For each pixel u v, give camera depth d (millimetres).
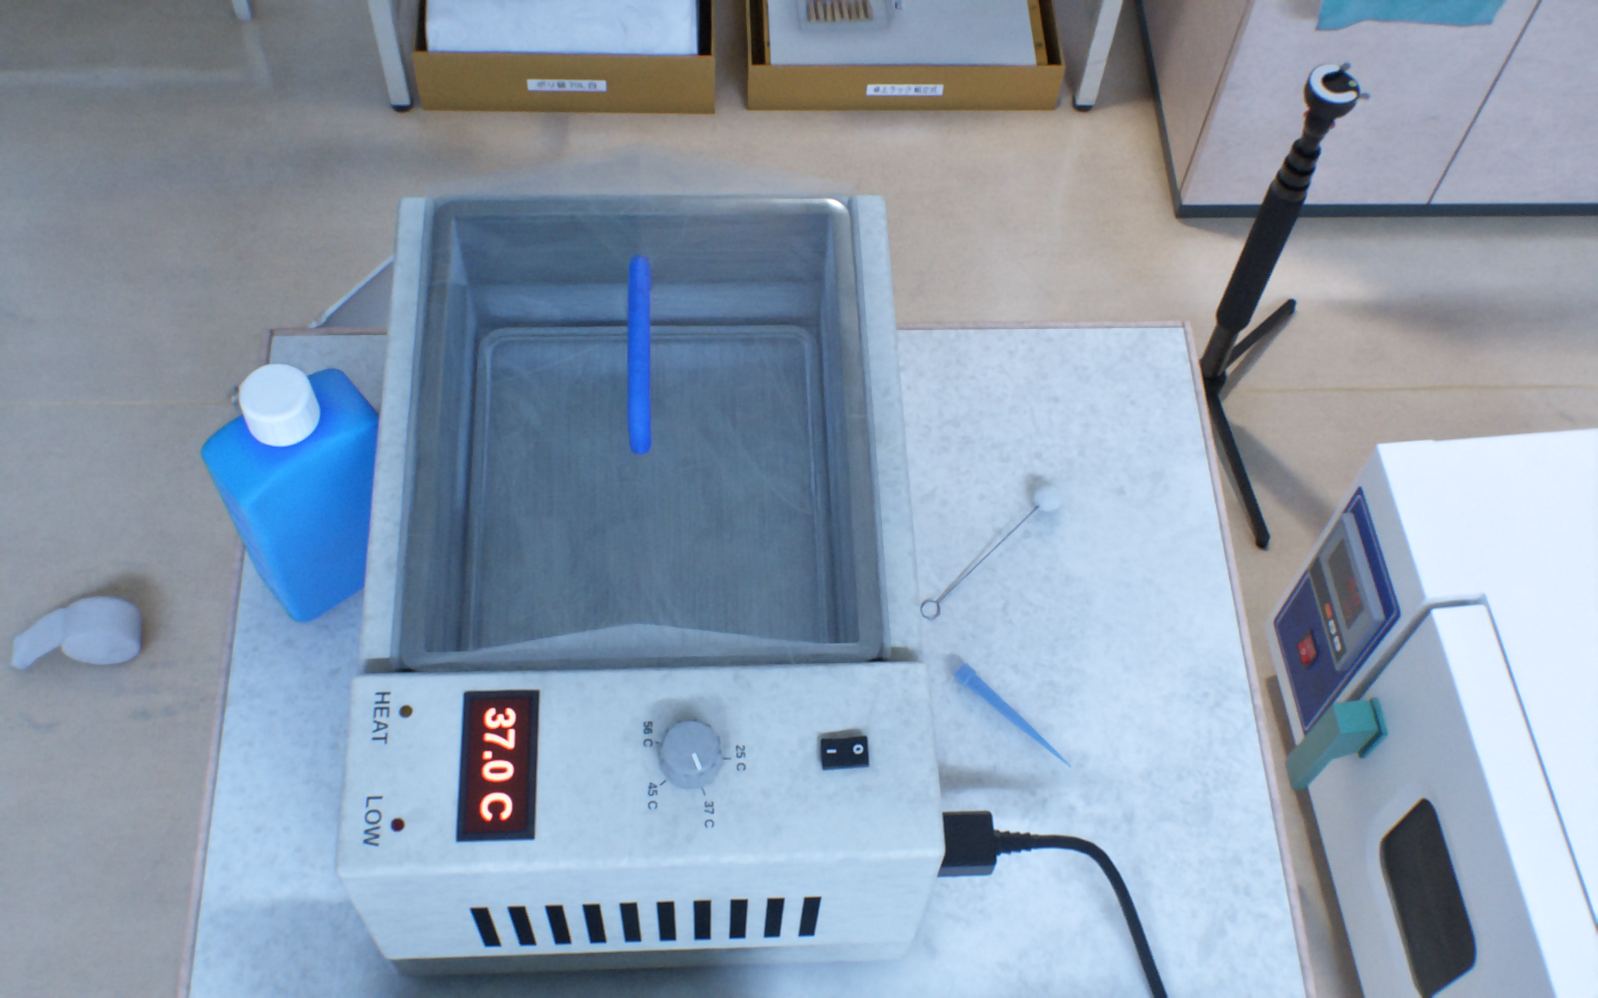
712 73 2192
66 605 1870
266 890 875
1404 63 1978
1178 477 1023
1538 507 1521
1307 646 1735
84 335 2039
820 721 753
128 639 1796
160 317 2057
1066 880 900
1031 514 1006
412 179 2178
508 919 774
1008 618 972
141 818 1760
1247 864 909
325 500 869
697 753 726
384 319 1864
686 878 735
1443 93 2024
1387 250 2205
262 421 809
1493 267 2200
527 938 799
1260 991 877
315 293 2085
